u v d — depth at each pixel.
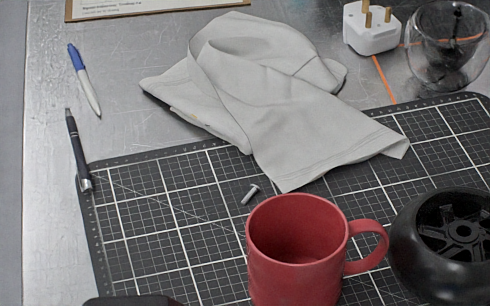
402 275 0.721
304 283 0.674
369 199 0.826
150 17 1.051
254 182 0.845
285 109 0.880
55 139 0.899
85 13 1.056
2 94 2.223
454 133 0.889
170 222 0.811
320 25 1.031
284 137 0.867
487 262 0.689
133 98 0.943
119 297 0.588
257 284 0.702
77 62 0.977
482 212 0.750
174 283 0.759
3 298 1.752
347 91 0.944
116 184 0.847
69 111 0.918
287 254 0.775
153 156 0.874
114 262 0.777
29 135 0.905
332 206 0.698
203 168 0.860
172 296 0.749
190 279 0.762
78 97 0.947
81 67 0.970
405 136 0.887
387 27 0.969
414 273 0.707
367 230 0.696
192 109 0.896
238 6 1.063
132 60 0.991
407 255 0.711
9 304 1.741
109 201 0.831
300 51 0.942
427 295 0.710
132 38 1.021
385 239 0.712
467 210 0.761
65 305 0.747
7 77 2.273
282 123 0.870
